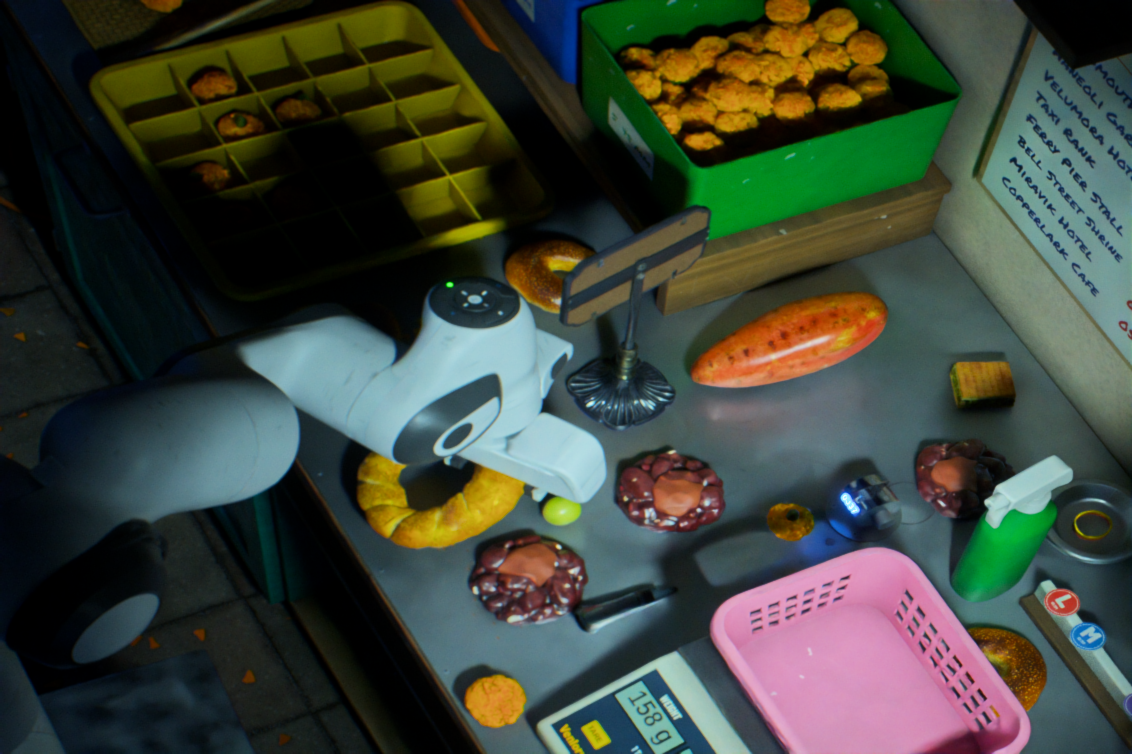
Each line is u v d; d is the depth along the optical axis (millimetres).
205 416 1562
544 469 2026
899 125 2228
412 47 2429
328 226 2286
